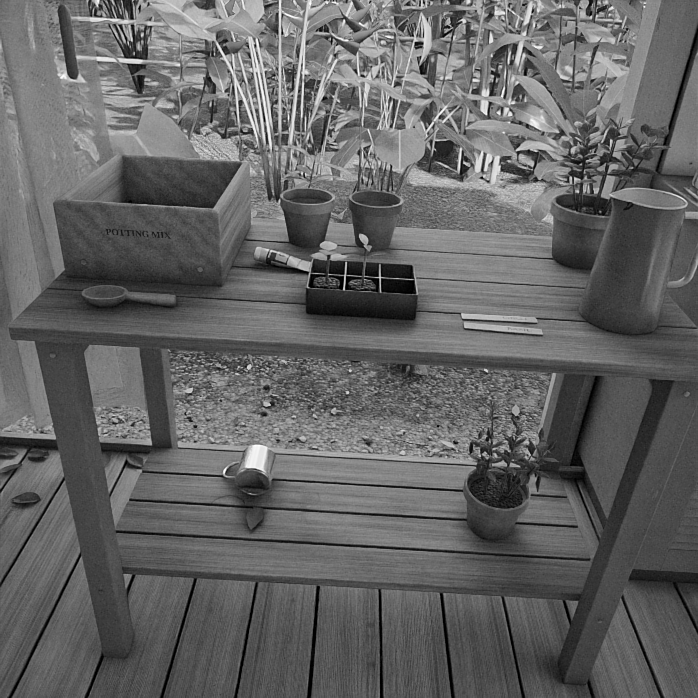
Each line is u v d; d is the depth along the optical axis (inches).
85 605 57.51
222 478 59.94
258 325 38.29
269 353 37.09
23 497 68.00
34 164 59.21
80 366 40.35
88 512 45.12
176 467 60.88
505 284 45.34
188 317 38.65
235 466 61.45
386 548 54.14
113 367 76.61
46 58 56.33
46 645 54.02
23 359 66.54
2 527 64.65
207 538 53.68
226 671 52.93
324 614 58.08
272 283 43.37
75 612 56.85
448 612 58.99
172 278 42.25
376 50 175.66
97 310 38.77
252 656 54.20
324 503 57.90
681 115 55.78
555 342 38.52
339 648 55.28
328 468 61.94
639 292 38.58
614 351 37.98
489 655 55.49
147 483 58.83
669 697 53.14
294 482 60.02
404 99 133.82
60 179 63.75
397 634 56.75
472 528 55.65
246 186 49.26
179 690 51.35
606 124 115.40
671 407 39.42
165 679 52.17
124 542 52.82
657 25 52.78
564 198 49.86
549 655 55.81
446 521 56.83
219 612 57.66
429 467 62.88
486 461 54.07
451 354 36.81
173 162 49.73
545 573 52.48
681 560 59.09
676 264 54.47
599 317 40.20
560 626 58.37
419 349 36.92
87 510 45.03
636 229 37.25
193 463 61.49
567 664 52.76
